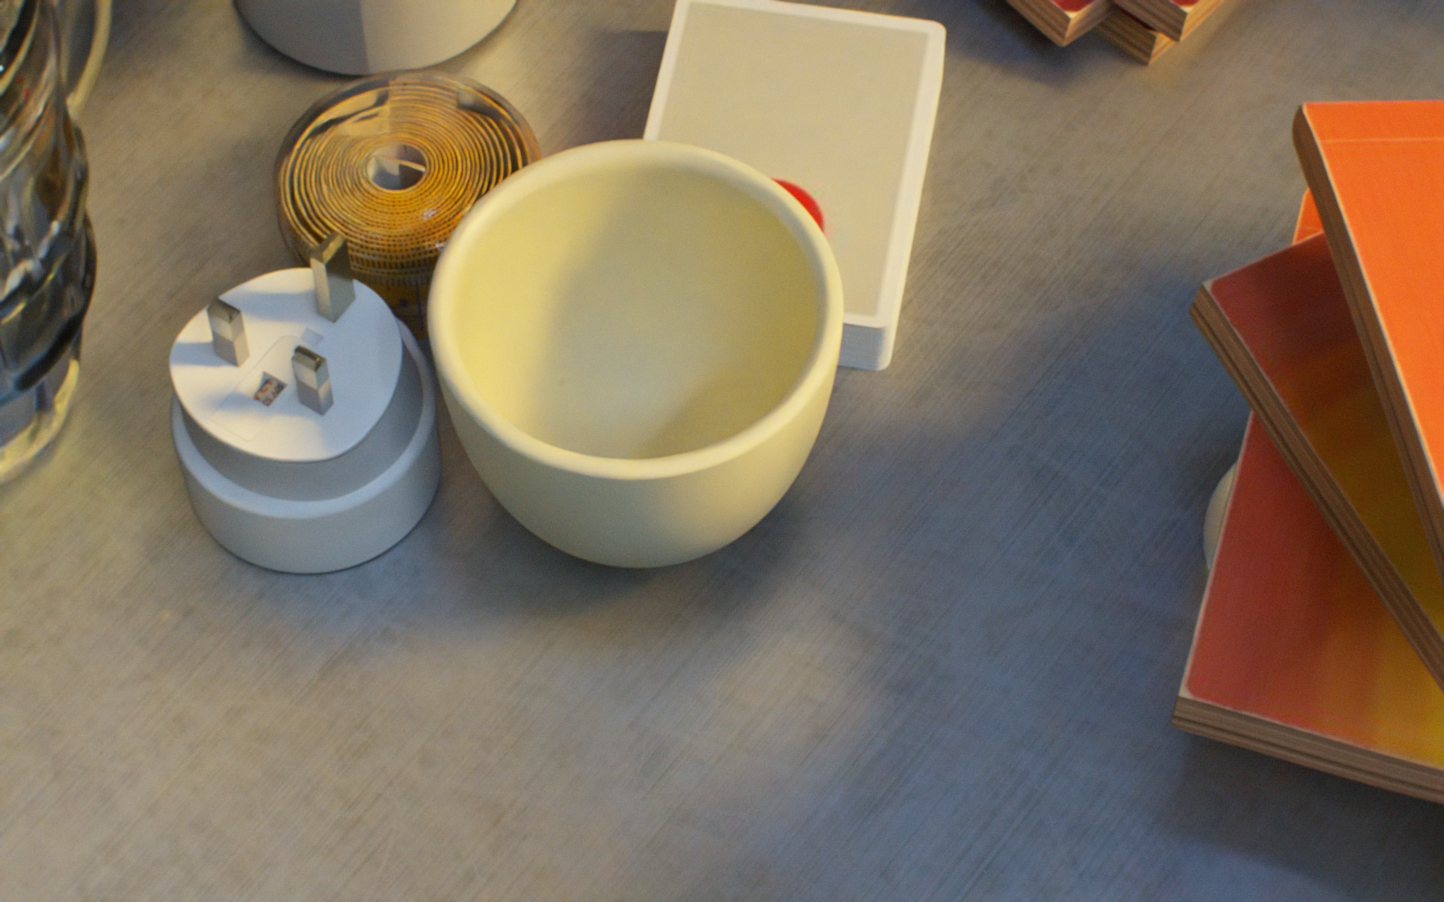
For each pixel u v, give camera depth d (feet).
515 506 2.365
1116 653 2.438
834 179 2.594
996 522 2.497
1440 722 2.224
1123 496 2.508
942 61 2.691
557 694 2.422
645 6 2.756
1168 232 2.636
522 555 2.482
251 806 2.375
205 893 2.339
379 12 2.639
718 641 2.444
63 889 2.340
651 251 2.480
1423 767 2.211
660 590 2.467
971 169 2.668
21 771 2.389
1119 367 2.569
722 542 2.397
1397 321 2.111
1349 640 2.253
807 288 2.382
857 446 2.532
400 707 2.416
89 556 2.483
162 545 2.487
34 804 2.375
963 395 2.556
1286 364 2.322
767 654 2.438
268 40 2.716
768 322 2.465
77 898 2.337
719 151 2.608
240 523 2.431
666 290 2.502
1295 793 2.378
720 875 2.346
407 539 2.490
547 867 2.350
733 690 2.423
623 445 2.505
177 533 2.493
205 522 2.480
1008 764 2.391
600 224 2.456
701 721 2.410
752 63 2.654
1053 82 2.714
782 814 2.371
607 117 2.696
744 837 2.362
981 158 2.674
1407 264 2.142
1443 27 2.746
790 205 2.380
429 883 2.343
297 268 2.599
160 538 2.491
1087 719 2.410
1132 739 2.401
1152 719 2.410
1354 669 2.242
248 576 2.473
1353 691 2.234
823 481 2.516
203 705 2.417
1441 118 2.232
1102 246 2.628
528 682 2.427
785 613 2.456
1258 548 2.286
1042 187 2.659
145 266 2.621
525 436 2.281
